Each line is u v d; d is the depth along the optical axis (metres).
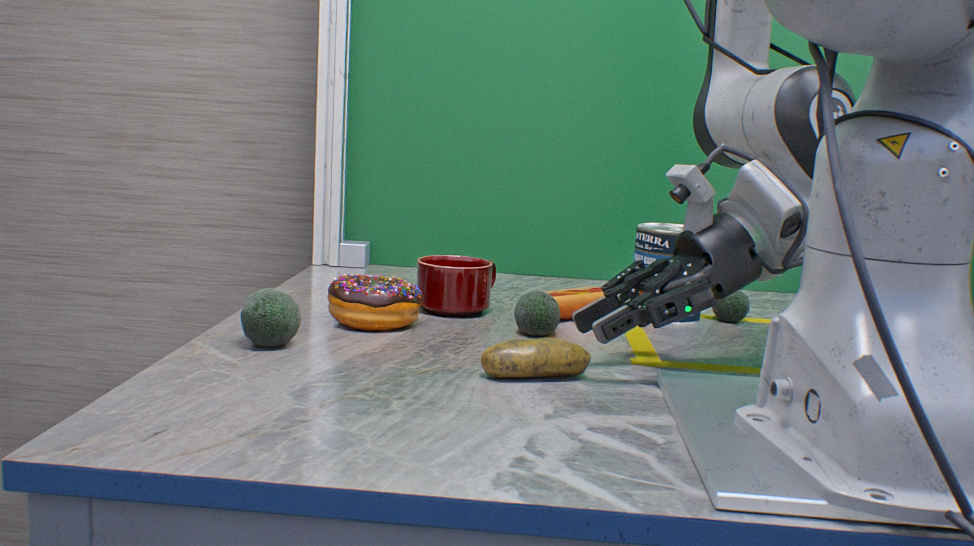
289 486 0.535
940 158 0.566
